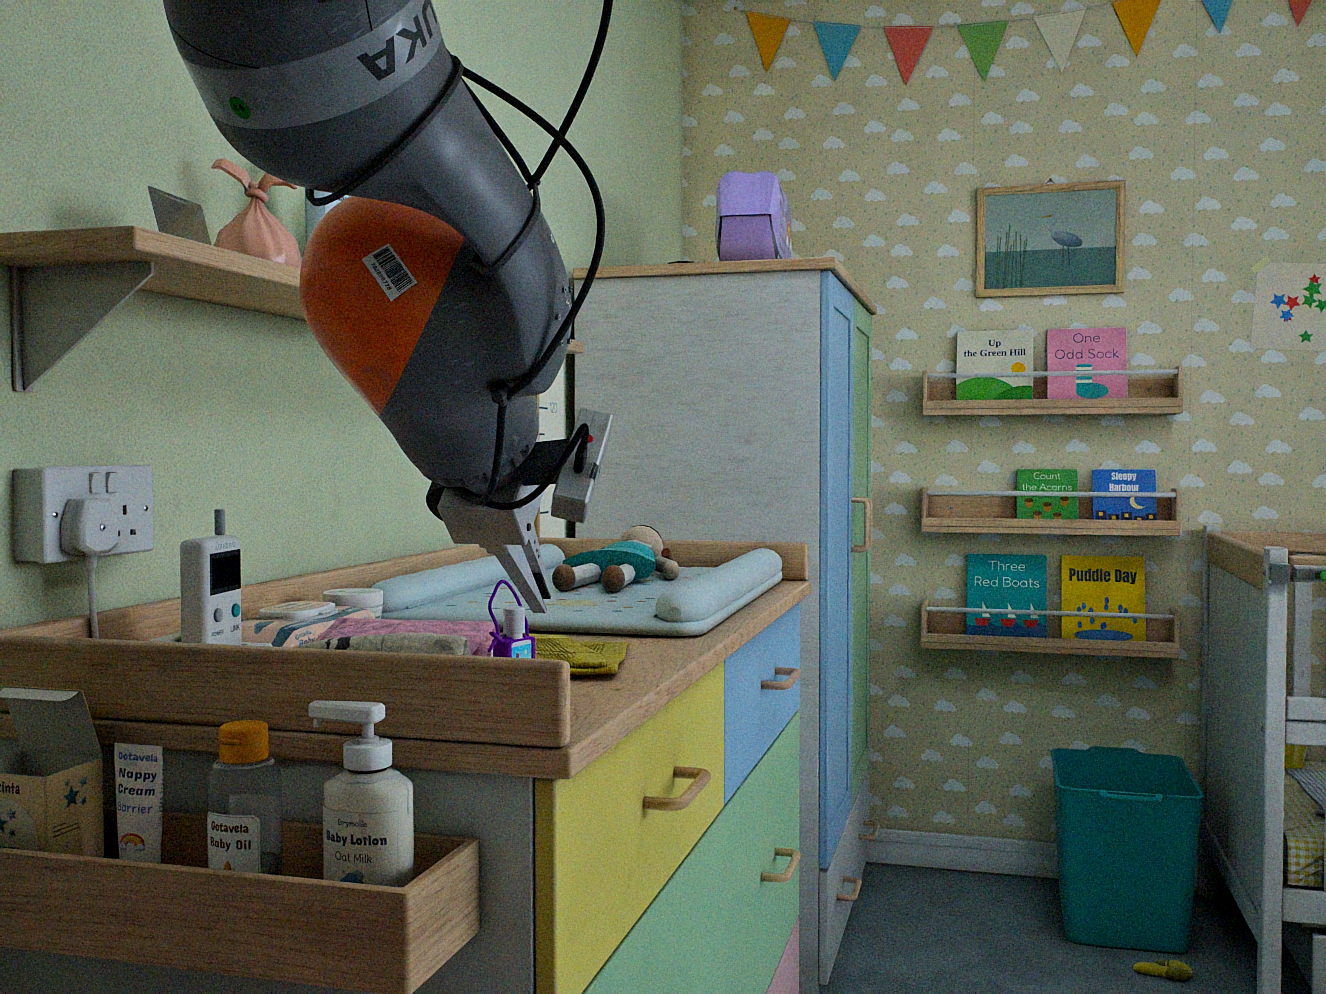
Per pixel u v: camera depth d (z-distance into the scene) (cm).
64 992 101.4
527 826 90.0
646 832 113.0
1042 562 316.0
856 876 287.3
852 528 273.4
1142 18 305.6
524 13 225.2
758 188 244.1
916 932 283.5
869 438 308.2
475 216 69.8
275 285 121.1
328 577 153.1
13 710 96.4
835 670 250.3
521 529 89.7
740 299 237.3
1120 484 308.6
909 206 322.8
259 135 64.3
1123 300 309.8
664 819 119.2
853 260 327.1
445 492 90.2
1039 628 312.7
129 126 123.4
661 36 316.4
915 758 327.8
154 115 127.0
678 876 124.7
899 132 322.7
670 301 241.0
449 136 67.8
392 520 177.6
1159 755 303.7
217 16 59.9
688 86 337.2
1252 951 272.9
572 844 93.2
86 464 117.9
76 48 116.2
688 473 241.3
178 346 130.9
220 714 95.1
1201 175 303.9
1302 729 232.0
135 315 124.4
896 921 290.1
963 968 263.9
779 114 330.9
